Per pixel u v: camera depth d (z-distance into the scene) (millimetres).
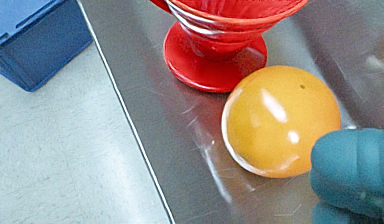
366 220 68
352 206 60
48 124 1180
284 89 144
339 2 303
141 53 248
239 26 147
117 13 270
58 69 1307
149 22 267
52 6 1093
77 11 1240
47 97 1244
